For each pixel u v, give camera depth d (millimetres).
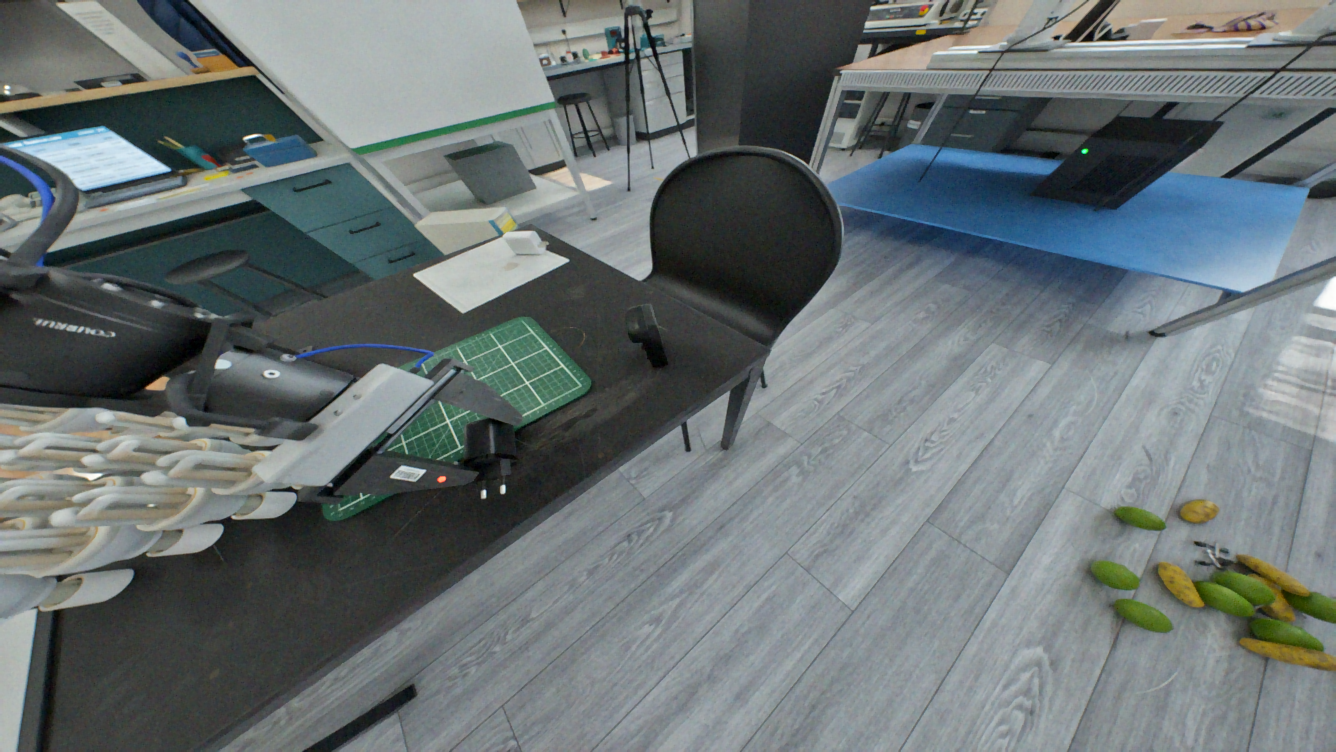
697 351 379
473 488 292
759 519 850
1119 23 1221
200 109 1300
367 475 212
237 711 206
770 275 642
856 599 721
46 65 1651
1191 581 682
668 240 767
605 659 695
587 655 702
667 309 437
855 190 1638
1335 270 797
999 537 772
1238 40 720
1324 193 1554
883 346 1203
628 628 726
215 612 245
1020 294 1317
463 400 261
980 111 1890
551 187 2108
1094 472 847
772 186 541
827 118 1307
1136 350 1085
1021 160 1686
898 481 879
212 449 271
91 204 1098
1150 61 758
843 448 956
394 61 1172
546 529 885
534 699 664
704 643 696
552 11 2637
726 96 1537
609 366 377
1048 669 623
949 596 709
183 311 158
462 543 261
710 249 714
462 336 441
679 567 795
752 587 754
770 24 1241
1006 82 905
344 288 1897
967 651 650
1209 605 650
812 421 1025
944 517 811
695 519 865
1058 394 1005
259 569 263
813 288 566
